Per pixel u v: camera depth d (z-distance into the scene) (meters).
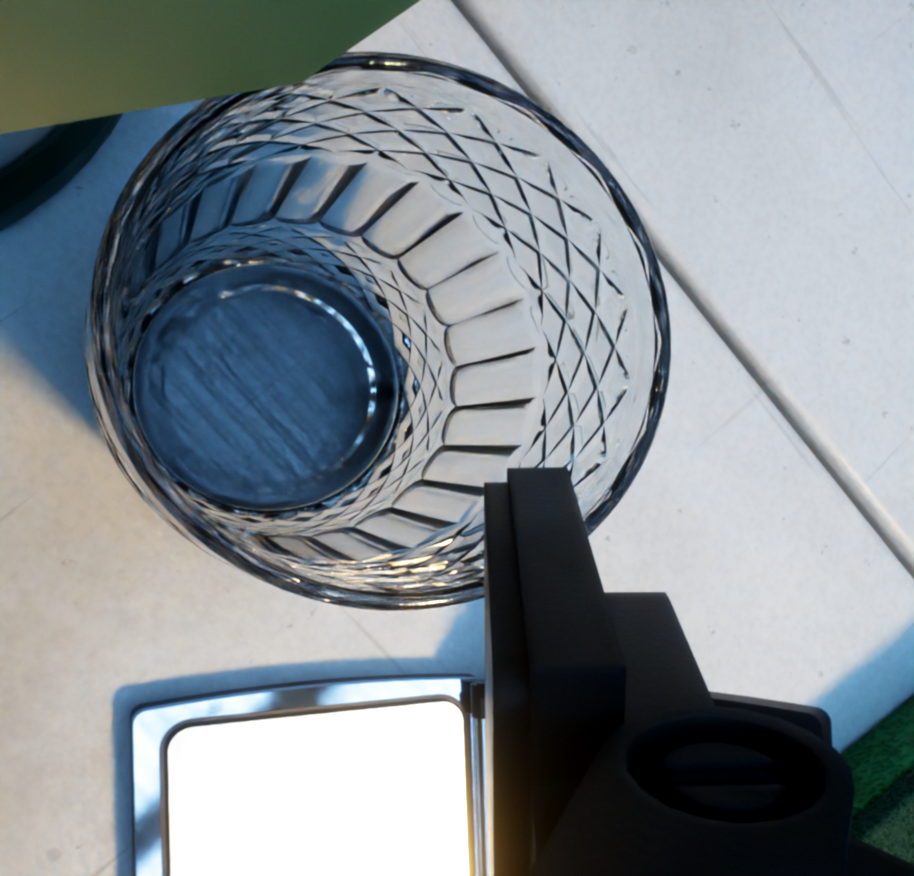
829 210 0.303
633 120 0.283
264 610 0.245
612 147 0.281
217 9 0.052
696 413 0.286
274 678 0.245
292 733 0.237
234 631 0.243
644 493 0.280
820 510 0.298
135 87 0.051
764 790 0.054
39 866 0.227
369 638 0.253
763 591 0.291
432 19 0.266
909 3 0.316
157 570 0.238
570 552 0.076
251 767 0.233
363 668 0.253
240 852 0.232
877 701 0.302
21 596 0.228
